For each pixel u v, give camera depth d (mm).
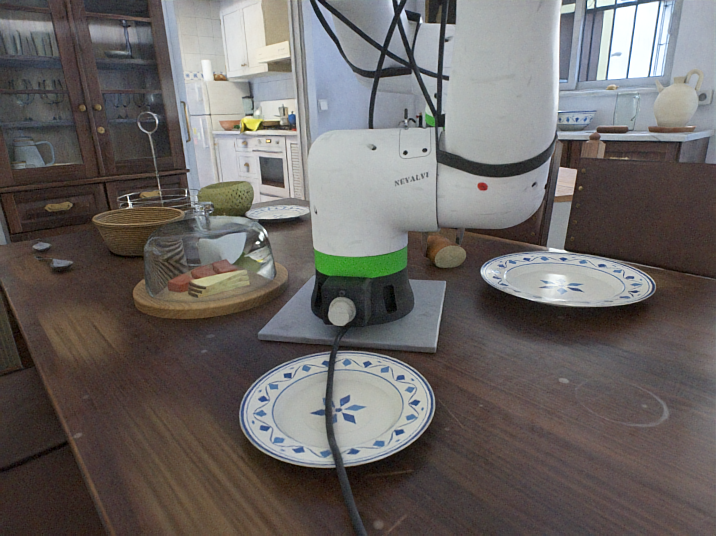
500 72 446
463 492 367
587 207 1088
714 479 371
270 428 427
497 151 500
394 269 638
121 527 347
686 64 2455
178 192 2386
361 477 386
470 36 441
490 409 467
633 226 1019
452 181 557
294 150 4356
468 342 603
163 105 2247
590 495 360
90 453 425
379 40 639
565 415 454
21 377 1120
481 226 596
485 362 554
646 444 412
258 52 4609
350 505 345
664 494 359
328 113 3324
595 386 499
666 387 493
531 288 761
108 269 953
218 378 540
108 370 566
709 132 2348
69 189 2064
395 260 636
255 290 758
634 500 354
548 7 413
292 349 601
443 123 605
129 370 564
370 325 634
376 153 576
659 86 2333
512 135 485
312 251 1027
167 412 481
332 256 626
